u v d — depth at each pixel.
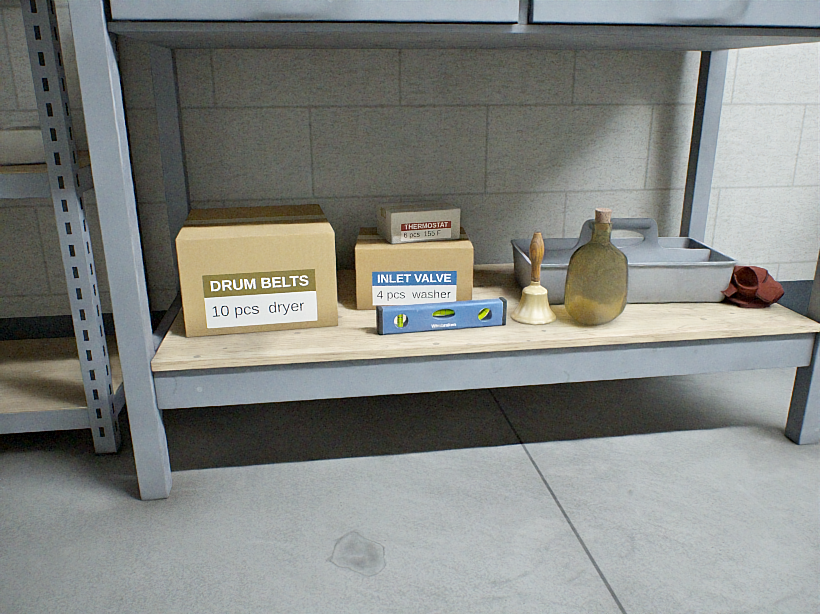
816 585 0.921
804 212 1.755
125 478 1.184
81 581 0.936
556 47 1.360
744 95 1.634
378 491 1.145
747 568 0.956
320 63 1.474
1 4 1.351
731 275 1.306
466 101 1.544
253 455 1.258
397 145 1.552
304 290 1.169
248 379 1.089
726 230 1.739
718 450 1.267
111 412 1.240
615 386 1.539
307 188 1.553
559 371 1.167
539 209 1.649
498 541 1.017
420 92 1.523
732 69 1.609
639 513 1.082
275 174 1.533
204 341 1.134
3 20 1.360
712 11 1.001
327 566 0.966
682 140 1.647
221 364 1.067
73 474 1.196
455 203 1.614
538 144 1.599
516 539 1.022
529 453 1.261
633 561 0.972
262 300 1.159
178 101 1.388
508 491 1.143
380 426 1.364
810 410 1.259
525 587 0.923
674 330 1.176
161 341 1.182
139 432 1.080
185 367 1.060
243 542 1.017
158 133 1.383
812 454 1.250
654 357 1.186
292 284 1.161
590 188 1.651
